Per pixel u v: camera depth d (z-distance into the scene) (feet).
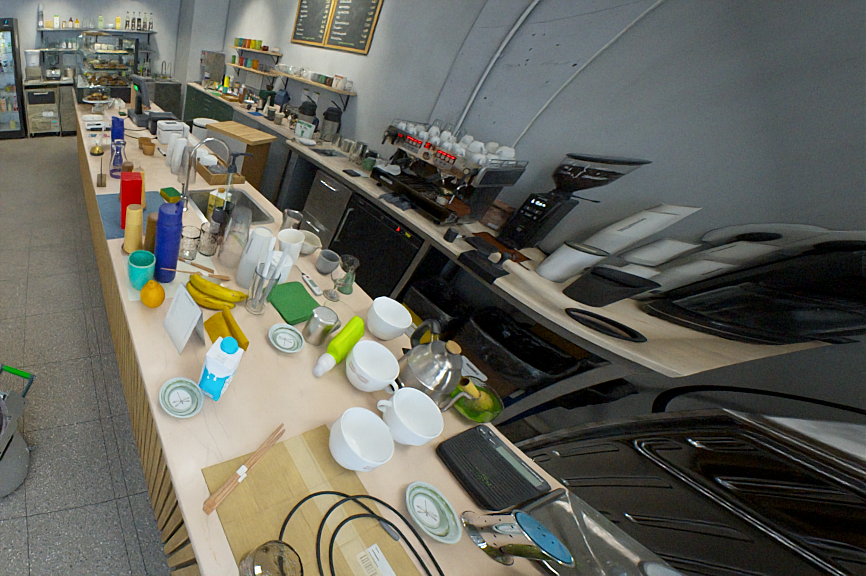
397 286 5.899
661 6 3.965
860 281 3.049
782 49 3.576
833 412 3.632
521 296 3.730
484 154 4.876
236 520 1.541
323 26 9.382
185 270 3.329
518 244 4.816
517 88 4.969
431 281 5.898
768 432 2.632
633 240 3.757
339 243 7.368
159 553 3.519
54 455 4.465
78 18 15.022
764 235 3.592
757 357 3.157
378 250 6.289
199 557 1.393
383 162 7.279
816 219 3.512
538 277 4.158
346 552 1.395
